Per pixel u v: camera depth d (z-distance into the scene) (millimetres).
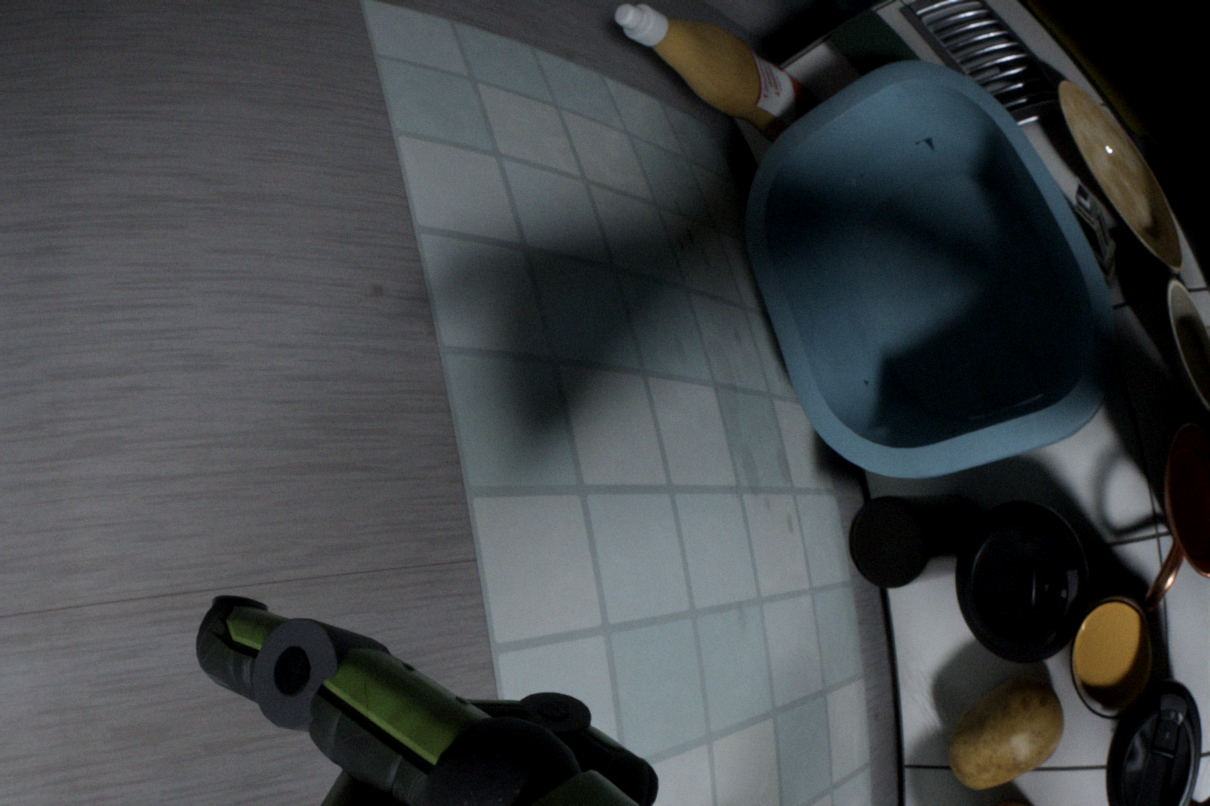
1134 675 172
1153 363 156
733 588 367
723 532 368
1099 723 251
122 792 226
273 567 258
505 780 71
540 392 321
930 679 391
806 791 385
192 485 248
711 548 362
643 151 397
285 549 260
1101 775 246
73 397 232
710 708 348
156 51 255
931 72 185
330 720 88
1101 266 169
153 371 245
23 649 217
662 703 333
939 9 174
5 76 222
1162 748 149
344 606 268
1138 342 166
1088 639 203
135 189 247
